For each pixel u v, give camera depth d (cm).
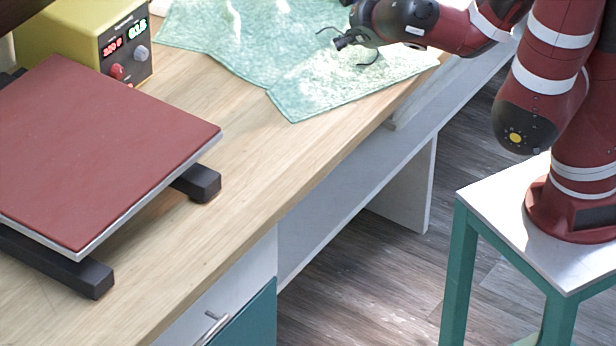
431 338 350.9
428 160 362.3
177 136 249.2
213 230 251.6
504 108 246.8
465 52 260.5
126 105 255.4
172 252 247.3
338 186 333.3
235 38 290.0
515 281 366.2
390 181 374.3
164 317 236.3
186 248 248.1
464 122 413.8
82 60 265.8
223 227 252.2
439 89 357.7
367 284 364.3
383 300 360.2
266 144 269.4
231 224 252.8
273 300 275.2
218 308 256.7
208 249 248.0
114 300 238.5
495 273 368.2
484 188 286.6
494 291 363.4
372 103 279.3
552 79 237.9
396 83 284.1
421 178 367.2
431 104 356.9
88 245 229.9
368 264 369.6
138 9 268.5
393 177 372.9
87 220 232.9
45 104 255.1
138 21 269.8
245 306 266.6
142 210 255.0
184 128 250.9
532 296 362.3
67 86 259.1
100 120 252.1
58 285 240.8
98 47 262.5
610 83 258.4
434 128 350.2
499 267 369.8
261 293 269.5
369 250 373.5
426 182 367.0
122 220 235.2
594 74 258.3
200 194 253.9
